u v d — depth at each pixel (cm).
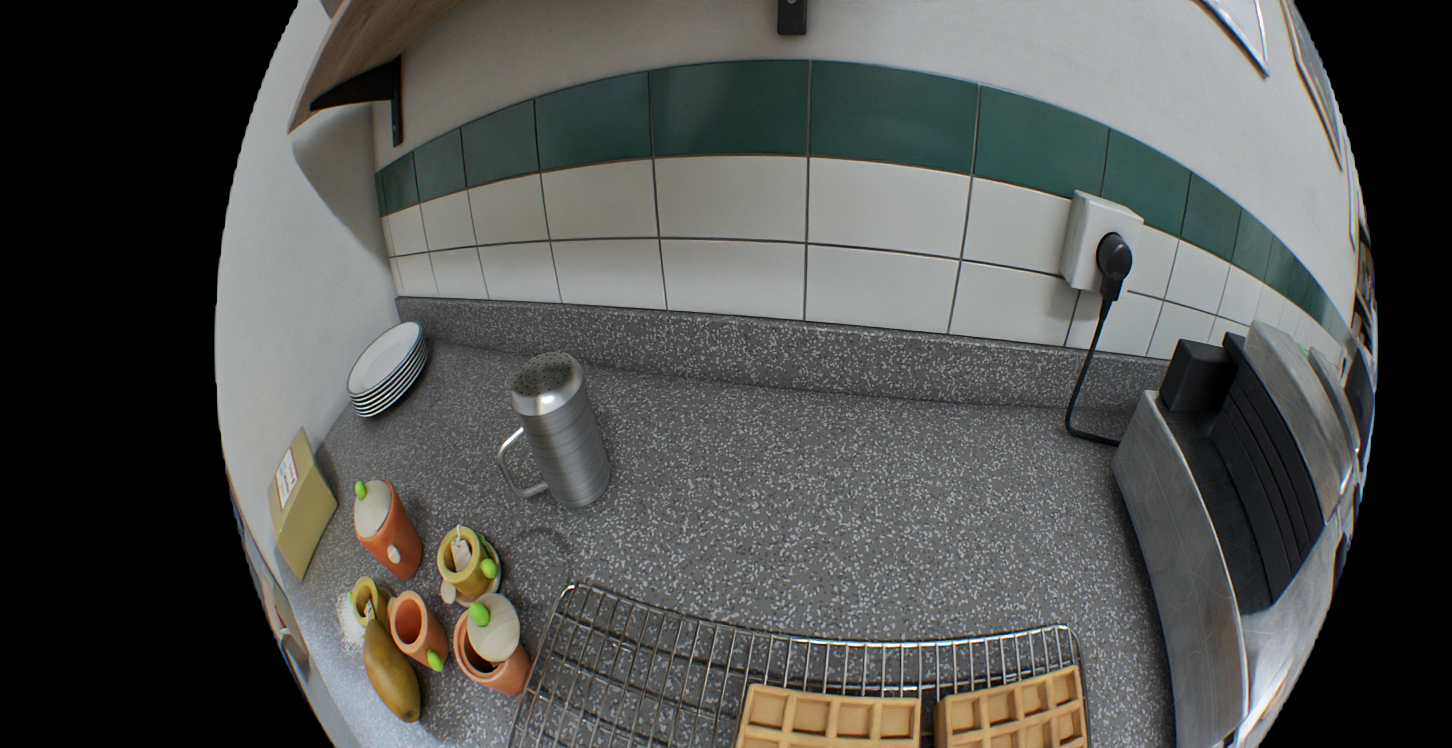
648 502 34.5
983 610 26.4
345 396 36.5
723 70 32.6
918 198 36.4
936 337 42.3
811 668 23.9
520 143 36.8
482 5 28.1
